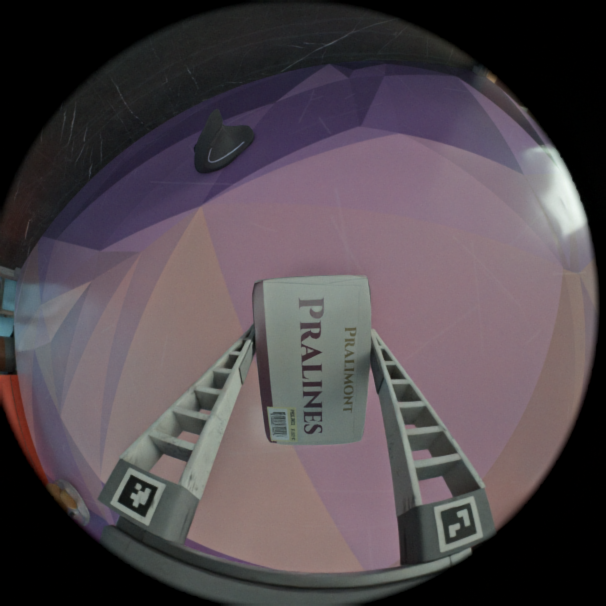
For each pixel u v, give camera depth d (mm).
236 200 280
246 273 261
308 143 282
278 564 188
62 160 269
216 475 227
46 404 297
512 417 181
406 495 55
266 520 208
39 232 383
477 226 228
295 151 282
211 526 213
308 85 313
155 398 254
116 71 173
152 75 228
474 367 205
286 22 200
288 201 269
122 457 58
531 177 220
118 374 269
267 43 248
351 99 292
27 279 388
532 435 165
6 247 304
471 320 214
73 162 298
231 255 268
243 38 222
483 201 231
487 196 231
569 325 176
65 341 302
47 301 336
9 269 370
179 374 254
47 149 212
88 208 351
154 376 259
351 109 286
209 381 112
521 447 166
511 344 199
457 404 202
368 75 304
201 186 295
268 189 276
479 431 189
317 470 214
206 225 281
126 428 254
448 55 255
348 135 276
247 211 275
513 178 227
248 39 227
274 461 222
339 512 199
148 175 325
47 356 312
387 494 195
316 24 211
